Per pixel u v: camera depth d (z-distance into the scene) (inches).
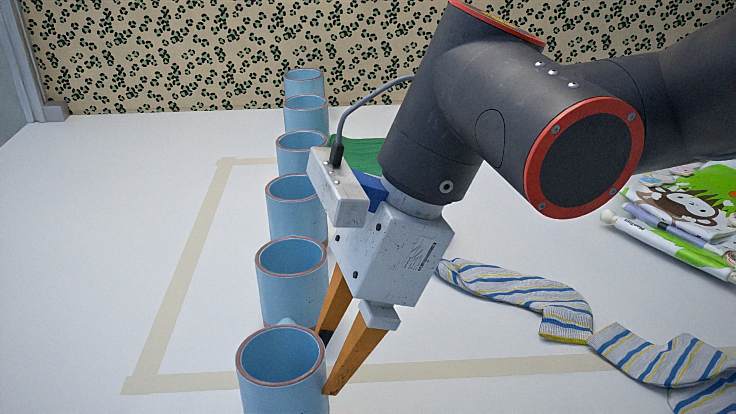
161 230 38.01
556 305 29.67
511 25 18.34
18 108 66.89
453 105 16.93
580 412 25.17
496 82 15.48
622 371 27.06
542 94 14.24
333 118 52.98
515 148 14.29
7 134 68.38
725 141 14.72
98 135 51.00
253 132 50.78
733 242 34.76
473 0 51.20
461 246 35.73
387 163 19.27
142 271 34.34
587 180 14.69
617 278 32.78
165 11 50.89
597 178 14.76
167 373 27.60
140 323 30.56
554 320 28.97
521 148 14.09
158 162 46.31
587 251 35.00
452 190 19.07
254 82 54.10
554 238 36.22
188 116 54.17
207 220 38.87
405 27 52.13
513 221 37.94
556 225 37.43
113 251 36.13
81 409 25.93
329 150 20.52
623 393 25.98
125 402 26.20
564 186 14.54
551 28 52.54
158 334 29.82
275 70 53.62
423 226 19.47
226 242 36.67
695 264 32.38
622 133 14.27
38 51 52.20
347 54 53.12
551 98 14.00
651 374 26.19
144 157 47.13
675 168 42.38
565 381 26.63
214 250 35.97
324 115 44.59
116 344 29.30
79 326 30.48
